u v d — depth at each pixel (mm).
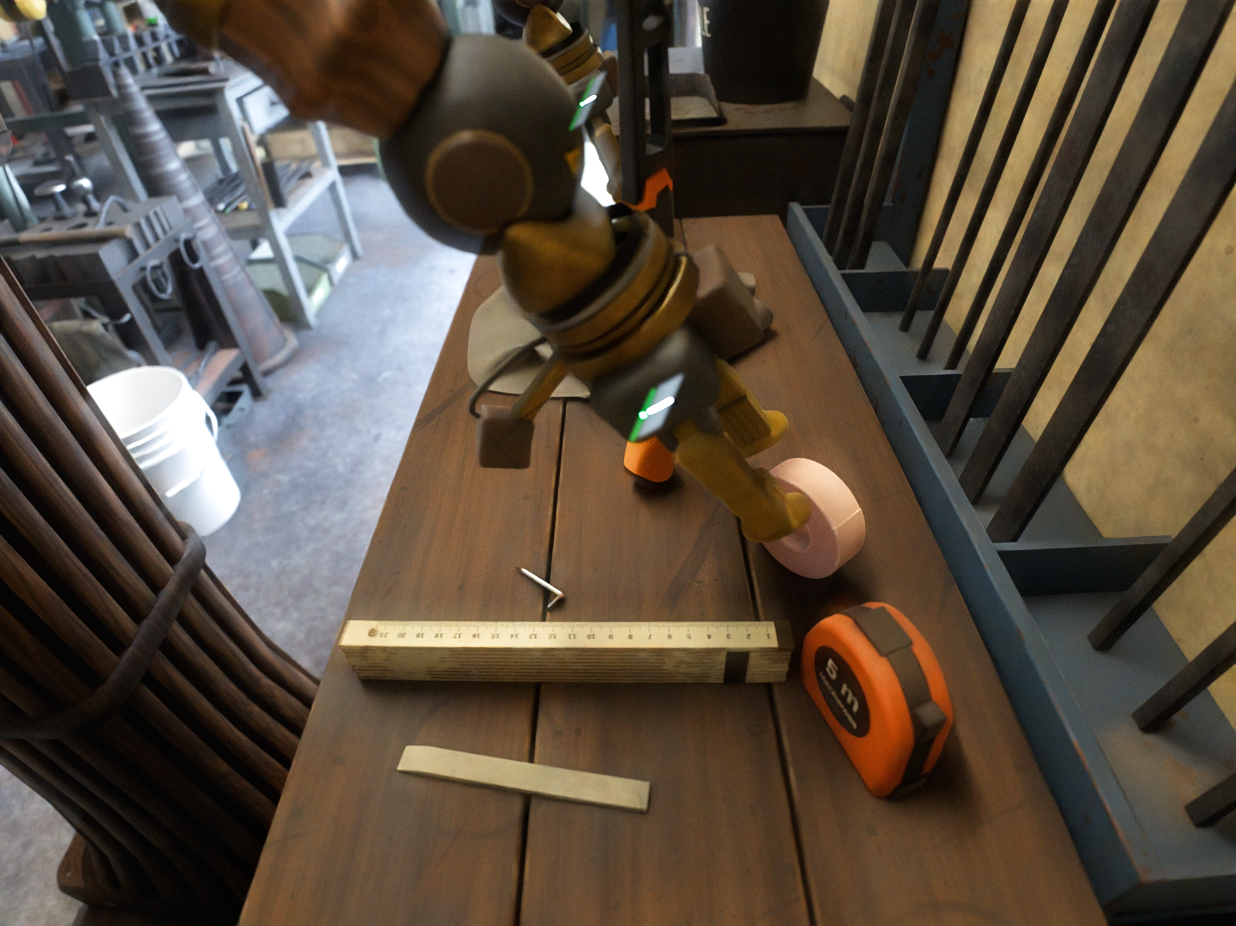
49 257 1476
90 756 634
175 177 1879
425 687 359
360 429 1990
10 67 3377
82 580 584
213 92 1940
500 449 297
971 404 470
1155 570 333
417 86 194
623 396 260
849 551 368
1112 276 476
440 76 197
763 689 348
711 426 277
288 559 1608
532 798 312
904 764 285
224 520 1710
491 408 306
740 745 326
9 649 526
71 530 577
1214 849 291
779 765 318
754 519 318
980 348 458
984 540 378
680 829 298
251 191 2142
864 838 290
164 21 2189
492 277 733
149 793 692
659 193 332
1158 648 372
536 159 207
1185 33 285
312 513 1726
